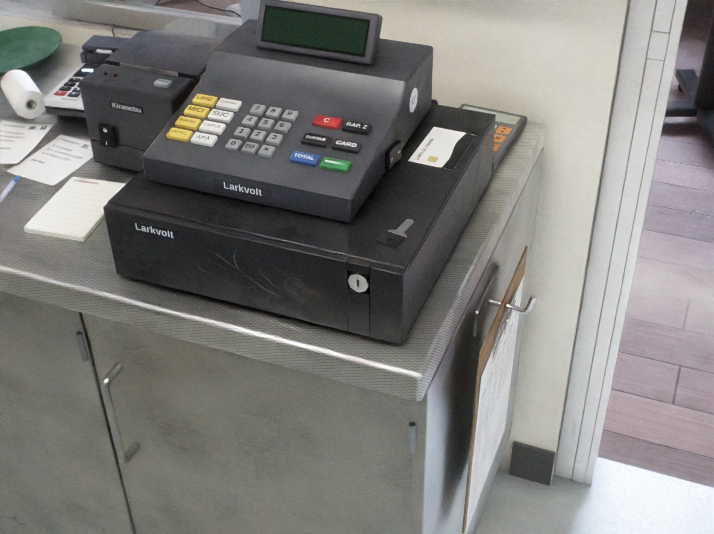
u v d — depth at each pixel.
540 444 1.812
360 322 1.001
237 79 1.141
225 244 1.009
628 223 1.497
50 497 1.440
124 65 1.262
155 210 1.035
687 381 2.082
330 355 1.000
